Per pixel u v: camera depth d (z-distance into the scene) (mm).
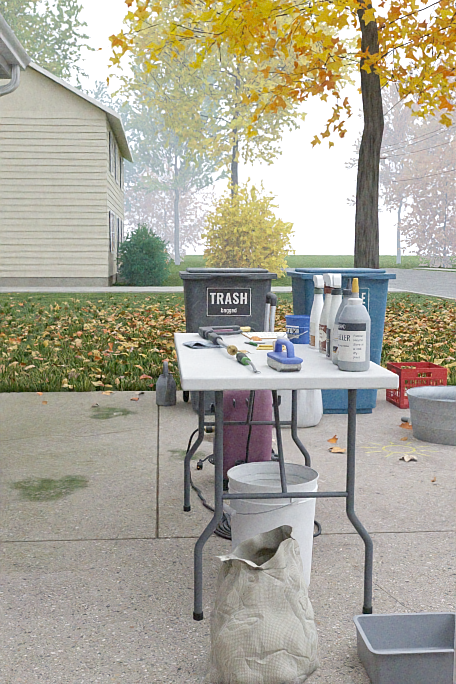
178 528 3212
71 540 3084
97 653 2210
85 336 10525
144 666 2142
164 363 5818
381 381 2285
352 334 2332
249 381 2255
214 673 2057
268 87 36701
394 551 2973
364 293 5361
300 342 3048
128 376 6978
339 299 2601
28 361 7812
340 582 2692
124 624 2383
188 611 2471
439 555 2936
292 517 2546
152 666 2142
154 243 26174
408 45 9465
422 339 9935
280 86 12640
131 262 26355
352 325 2329
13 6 38835
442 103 9383
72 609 2482
